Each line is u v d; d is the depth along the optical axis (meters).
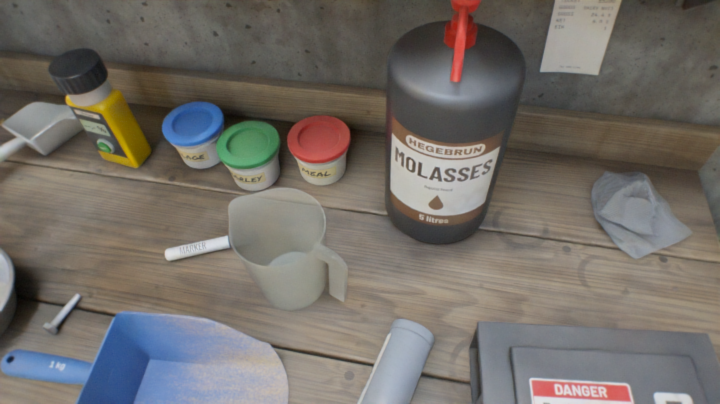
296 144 0.734
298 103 0.833
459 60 0.425
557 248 0.694
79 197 0.779
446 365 0.596
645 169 0.780
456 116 0.505
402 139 0.570
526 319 0.629
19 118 0.835
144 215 0.753
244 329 0.632
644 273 0.665
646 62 0.672
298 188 0.777
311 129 0.763
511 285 0.660
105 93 0.710
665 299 0.640
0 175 0.815
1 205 0.774
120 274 0.689
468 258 0.688
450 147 0.541
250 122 0.768
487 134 0.534
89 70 0.668
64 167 0.823
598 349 0.519
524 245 0.699
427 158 0.564
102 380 0.528
